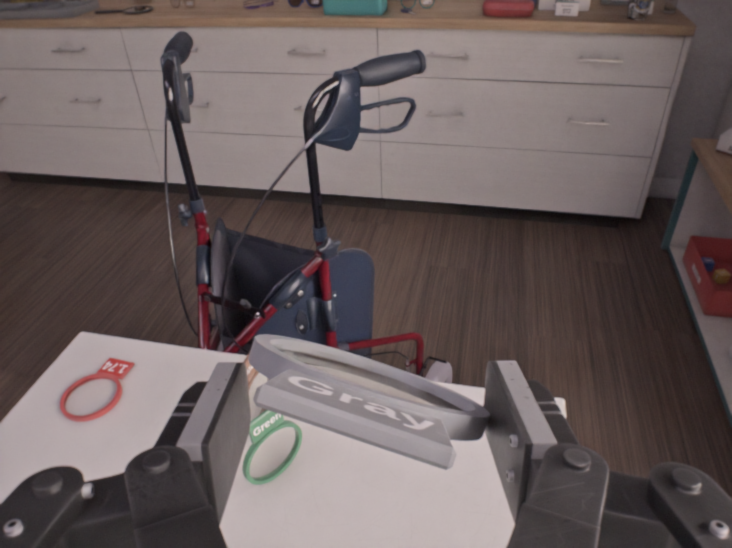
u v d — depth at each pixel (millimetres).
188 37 1095
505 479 128
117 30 2068
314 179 919
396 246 2156
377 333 1766
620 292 1881
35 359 1725
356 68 867
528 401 126
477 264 2042
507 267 2020
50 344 1779
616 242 2122
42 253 2214
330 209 2403
